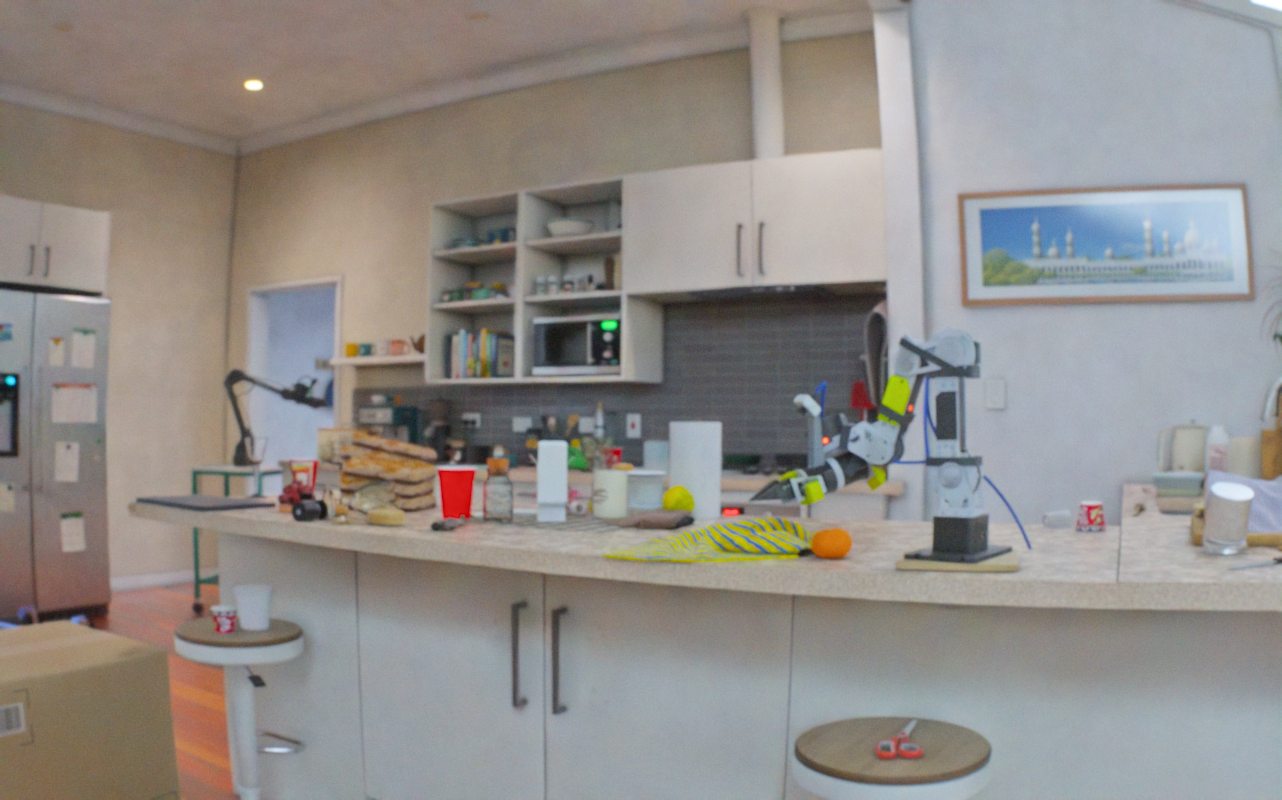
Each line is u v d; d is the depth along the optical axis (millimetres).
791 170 4235
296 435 7246
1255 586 1171
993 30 3726
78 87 5177
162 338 6153
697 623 1932
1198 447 3085
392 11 4523
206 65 5068
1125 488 3212
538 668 2114
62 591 4693
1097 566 1430
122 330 5862
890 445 1578
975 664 1658
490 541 1869
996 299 3707
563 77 5306
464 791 2210
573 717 2067
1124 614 1528
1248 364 3208
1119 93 3466
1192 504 2696
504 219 5454
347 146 6124
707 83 4884
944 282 3836
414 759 2287
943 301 3836
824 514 3923
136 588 5896
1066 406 3577
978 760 1403
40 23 4165
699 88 4906
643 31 4849
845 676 1778
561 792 2077
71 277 4916
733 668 1891
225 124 6208
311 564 2468
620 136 5126
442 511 2279
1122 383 3466
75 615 4790
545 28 4810
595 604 2048
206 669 4073
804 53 4627
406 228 5836
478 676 2193
